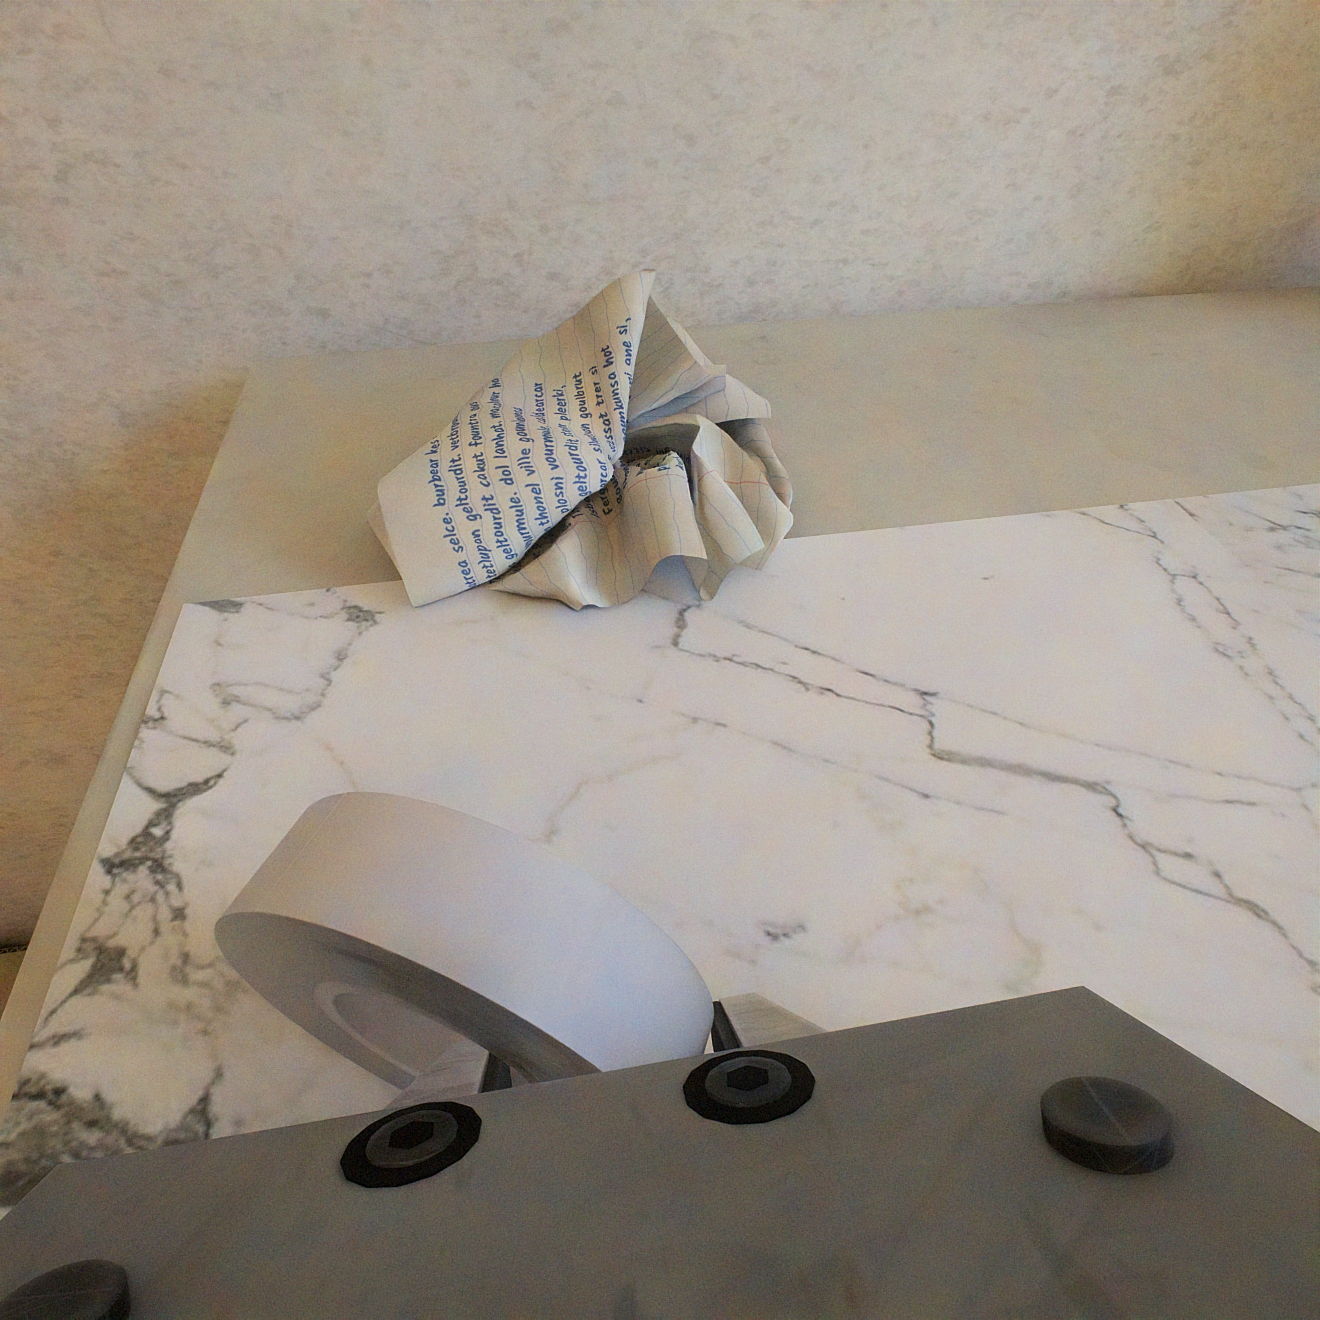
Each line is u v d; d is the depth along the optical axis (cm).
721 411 26.7
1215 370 35.2
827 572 24.9
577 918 9.7
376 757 19.7
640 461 26.5
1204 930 16.7
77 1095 14.3
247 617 23.3
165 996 15.6
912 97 34.5
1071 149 37.2
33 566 42.7
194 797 18.9
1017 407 32.7
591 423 24.0
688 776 19.4
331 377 34.2
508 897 9.5
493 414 23.6
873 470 29.2
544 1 30.0
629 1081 5.3
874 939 16.5
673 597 24.0
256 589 24.4
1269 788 19.2
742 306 39.7
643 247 36.9
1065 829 18.4
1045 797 19.0
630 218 35.9
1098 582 24.7
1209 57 35.4
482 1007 9.1
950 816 18.6
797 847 18.0
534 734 20.3
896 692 21.4
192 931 16.5
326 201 33.3
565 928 9.5
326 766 19.5
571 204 35.1
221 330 36.1
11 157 30.4
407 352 35.9
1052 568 25.1
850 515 27.2
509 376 25.1
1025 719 20.7
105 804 18.8
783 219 37.1
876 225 38.1
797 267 38.8
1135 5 33.5
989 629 23.1
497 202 34.5
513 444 22.6
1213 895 17.2
